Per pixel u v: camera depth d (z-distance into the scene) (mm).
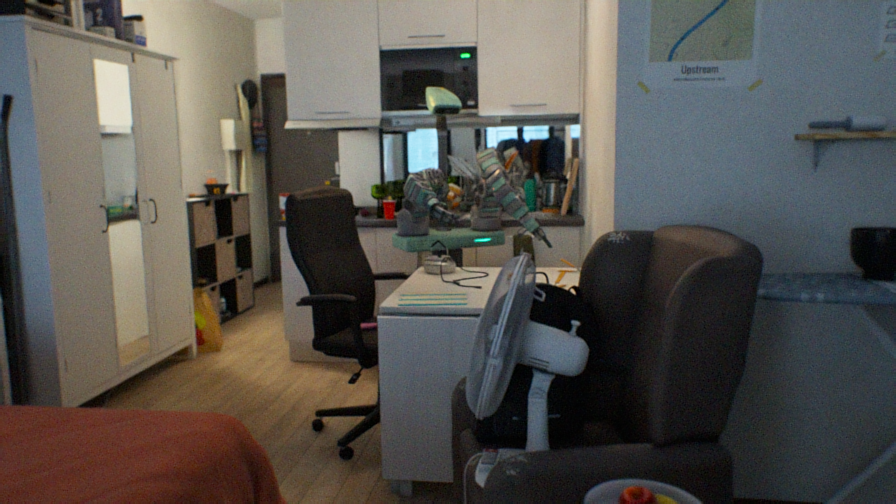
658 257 2132
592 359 2105
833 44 2248
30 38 3074
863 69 2246
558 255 4039
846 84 2259
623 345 2255
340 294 2912
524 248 3999
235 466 1822
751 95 2302
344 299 2861
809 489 2458
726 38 2287
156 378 4134
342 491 2712
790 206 2334
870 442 2407
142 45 3903
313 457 3019
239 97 6384
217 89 6064
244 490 1829
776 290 2009
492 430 2076
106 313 3606
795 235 2345
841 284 2079
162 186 4132
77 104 3381
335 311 3116
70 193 3331
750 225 2360
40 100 3135
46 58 3174
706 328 1670
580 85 4122
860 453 2416
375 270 4204
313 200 3154
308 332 4320
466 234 3692
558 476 1640
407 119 4334
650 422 1685
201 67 5780
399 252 4168
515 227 4051
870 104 2258
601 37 2933
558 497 1649
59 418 1877
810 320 2377
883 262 2073
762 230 2357
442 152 3765
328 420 3431
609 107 2578
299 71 4340
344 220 3353
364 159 4992
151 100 4017
